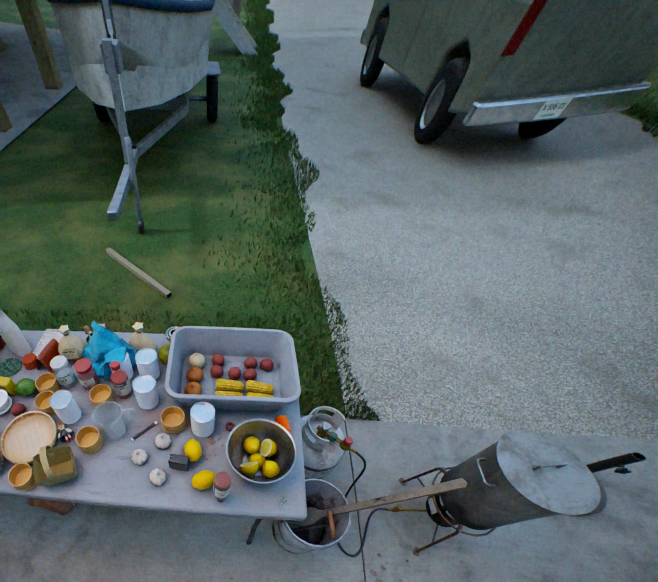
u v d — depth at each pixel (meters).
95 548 1.609
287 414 1.168
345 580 1.542
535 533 1.657
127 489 1.017
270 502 1.002
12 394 1.184
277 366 1.273
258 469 1.045
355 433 1.979
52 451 1.002
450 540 1.637
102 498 0.999
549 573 1.554
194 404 1.049
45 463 0.912
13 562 1.556
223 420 1.151
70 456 1.050
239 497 1.009
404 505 1.741
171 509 0.992
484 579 1.534
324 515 1.437
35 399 1.130
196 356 1.221
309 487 1.511
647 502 1.766
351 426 2.004
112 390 1.212
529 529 1.668
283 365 1.218
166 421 1.132
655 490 1.806
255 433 1.076
